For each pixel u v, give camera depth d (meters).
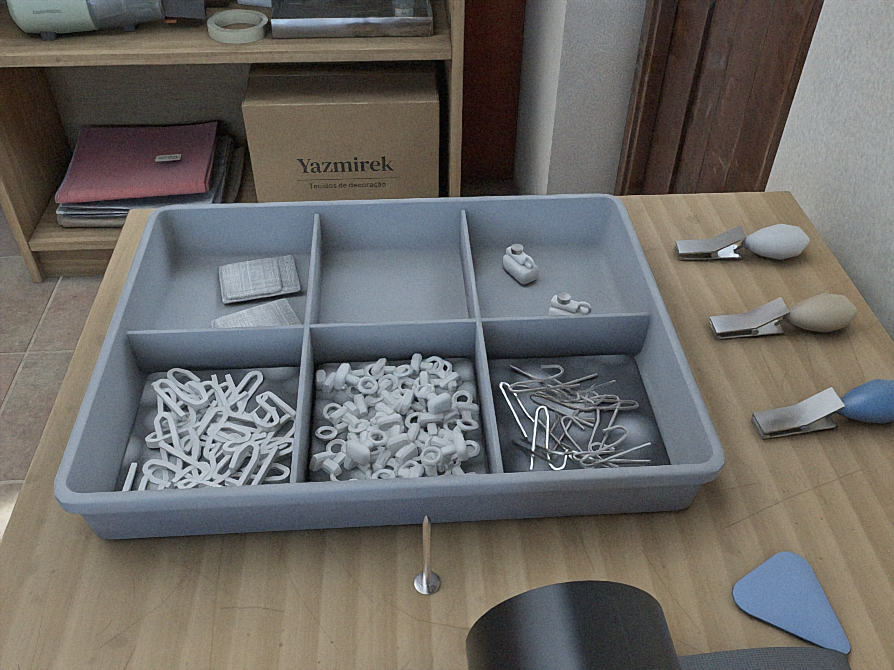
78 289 1.680
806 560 0.328
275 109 1.500
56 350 1.548
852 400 0.376
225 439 0.362
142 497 0.307
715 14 1.177
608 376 0.397
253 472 0.351
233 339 0.387
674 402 0.367
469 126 1.908
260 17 1.470
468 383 0.389
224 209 0.451
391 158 1.584
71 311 1.629
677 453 0.362
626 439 0.367
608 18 1.354
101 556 0.328
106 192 1.610
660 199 0.526
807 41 0.920
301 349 0.394
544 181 1.589
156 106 1.810
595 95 1.445
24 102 1.638
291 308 0.432
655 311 0.393
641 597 0.253
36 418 1.420
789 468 0.365
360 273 0.460
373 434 0.355
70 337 1.573
